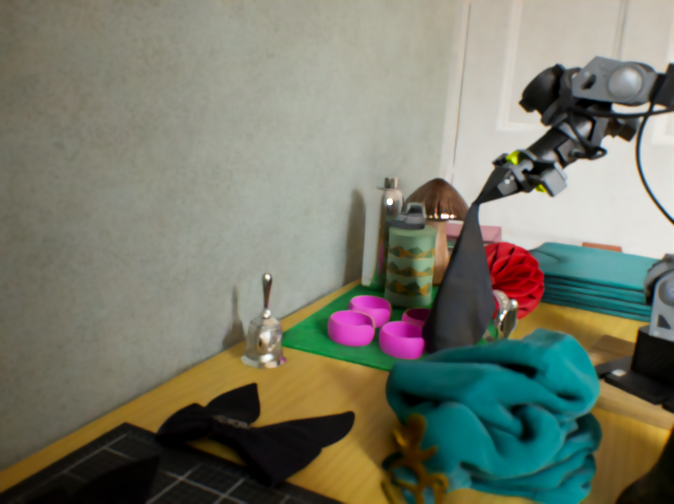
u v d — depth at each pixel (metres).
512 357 0.632
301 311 1.098
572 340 0.643
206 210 0.883
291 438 0.668
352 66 1.201
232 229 0.944
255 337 0.868
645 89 0.798
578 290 1.177
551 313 1.164
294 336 0.975
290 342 0.952
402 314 1.100
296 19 1.005
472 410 0.619
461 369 0.647
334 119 1.172
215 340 0.952
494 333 1.037
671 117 1.577
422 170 1.644
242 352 0.917
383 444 0.701
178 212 0.832
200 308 0.907
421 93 1.547
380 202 1.170
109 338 0.759
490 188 0.867
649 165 1.606
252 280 1.015
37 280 0.656
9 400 0.649
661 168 1.594
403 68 1.422
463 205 1.245
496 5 1.713
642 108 1.590
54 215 0.661
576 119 0.857
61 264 0.679
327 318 1.059
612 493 0.637
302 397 0.795
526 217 1.778
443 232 1.279
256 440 0.646
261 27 0.927
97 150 0.697
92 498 0.570
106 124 0.702
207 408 0.712
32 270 0.648
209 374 0.842
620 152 1.633
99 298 0.735
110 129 0.708
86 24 0.658
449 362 0.691
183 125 0.813
